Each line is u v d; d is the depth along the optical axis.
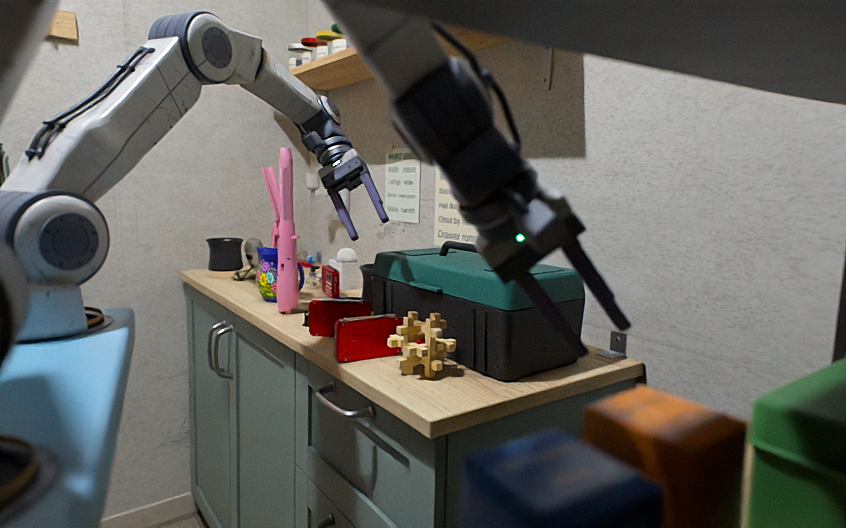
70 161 0.610
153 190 1.741
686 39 0.342
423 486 0.761
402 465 0.817
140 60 0.715
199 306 1.711
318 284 1.591
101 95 0.675
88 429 0.386
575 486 0.238
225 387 1.506
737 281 0.838
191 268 1.833
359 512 0.918
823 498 0.358
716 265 0.861
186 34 0.733
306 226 2.046
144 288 1.761
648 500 0.236
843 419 0.355
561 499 0.228
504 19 0.303
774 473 0.376
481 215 0.434
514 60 1.171
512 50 1.174
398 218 1.558
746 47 0.362
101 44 1.620
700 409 0.323
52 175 0.598
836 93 0.547
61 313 0.588
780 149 0.783
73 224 0.601
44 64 1.552
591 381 0.888
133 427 1.796
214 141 1.826
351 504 0.940
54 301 0.583
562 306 0.893
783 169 0.781
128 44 1.657
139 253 1.740
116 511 1.801
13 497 0.308
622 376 0.934
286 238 1.206
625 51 0.373
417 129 0.402
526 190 0.427
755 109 0.805
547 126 1.108
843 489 0.350
